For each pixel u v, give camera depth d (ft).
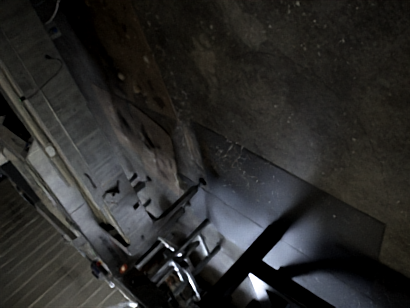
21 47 6.944
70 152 8.169
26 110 8.567
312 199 8.067
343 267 8.907
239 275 9.381
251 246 9.805
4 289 22.262
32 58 7.124
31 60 7.124
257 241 9.861
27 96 7.229
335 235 8.312
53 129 7.769
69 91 7.779
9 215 26.488
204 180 11.274
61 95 7.698
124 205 9.619
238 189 10.108
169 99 9.650
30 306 21.002
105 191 9.115
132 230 10.052
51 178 9.617
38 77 7.301
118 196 9.410
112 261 11.776
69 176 9.765
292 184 8.232
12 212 26.621
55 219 11.373
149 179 14.611
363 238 7.689
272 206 9.423
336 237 8.333
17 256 23.746
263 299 10.032
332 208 7.780
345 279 9.185
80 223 10.592
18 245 24.340
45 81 7.408
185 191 12.353
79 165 8.401
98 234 11.109
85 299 20.400
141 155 13.628
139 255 12.440
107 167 8.940
